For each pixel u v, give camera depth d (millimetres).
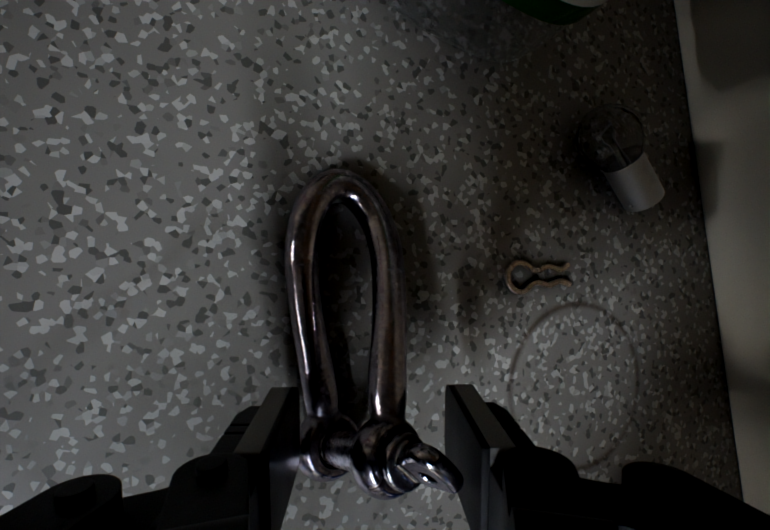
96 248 114
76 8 114
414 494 145
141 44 119
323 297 135
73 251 112
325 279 136
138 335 117
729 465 202
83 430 112
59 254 111
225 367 124
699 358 197
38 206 110
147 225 118
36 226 109
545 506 63
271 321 129
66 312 111
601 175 179
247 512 62
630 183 166
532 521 52
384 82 145
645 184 166
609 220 180
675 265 193
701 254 200
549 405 166
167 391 119
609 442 176
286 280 124
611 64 183
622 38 185
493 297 158
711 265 200
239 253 127
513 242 162
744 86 177
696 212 199
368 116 143
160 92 120
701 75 191
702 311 199
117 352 115
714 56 185
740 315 192
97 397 113
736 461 204
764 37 168
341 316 137
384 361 109
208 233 124
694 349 196
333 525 134
